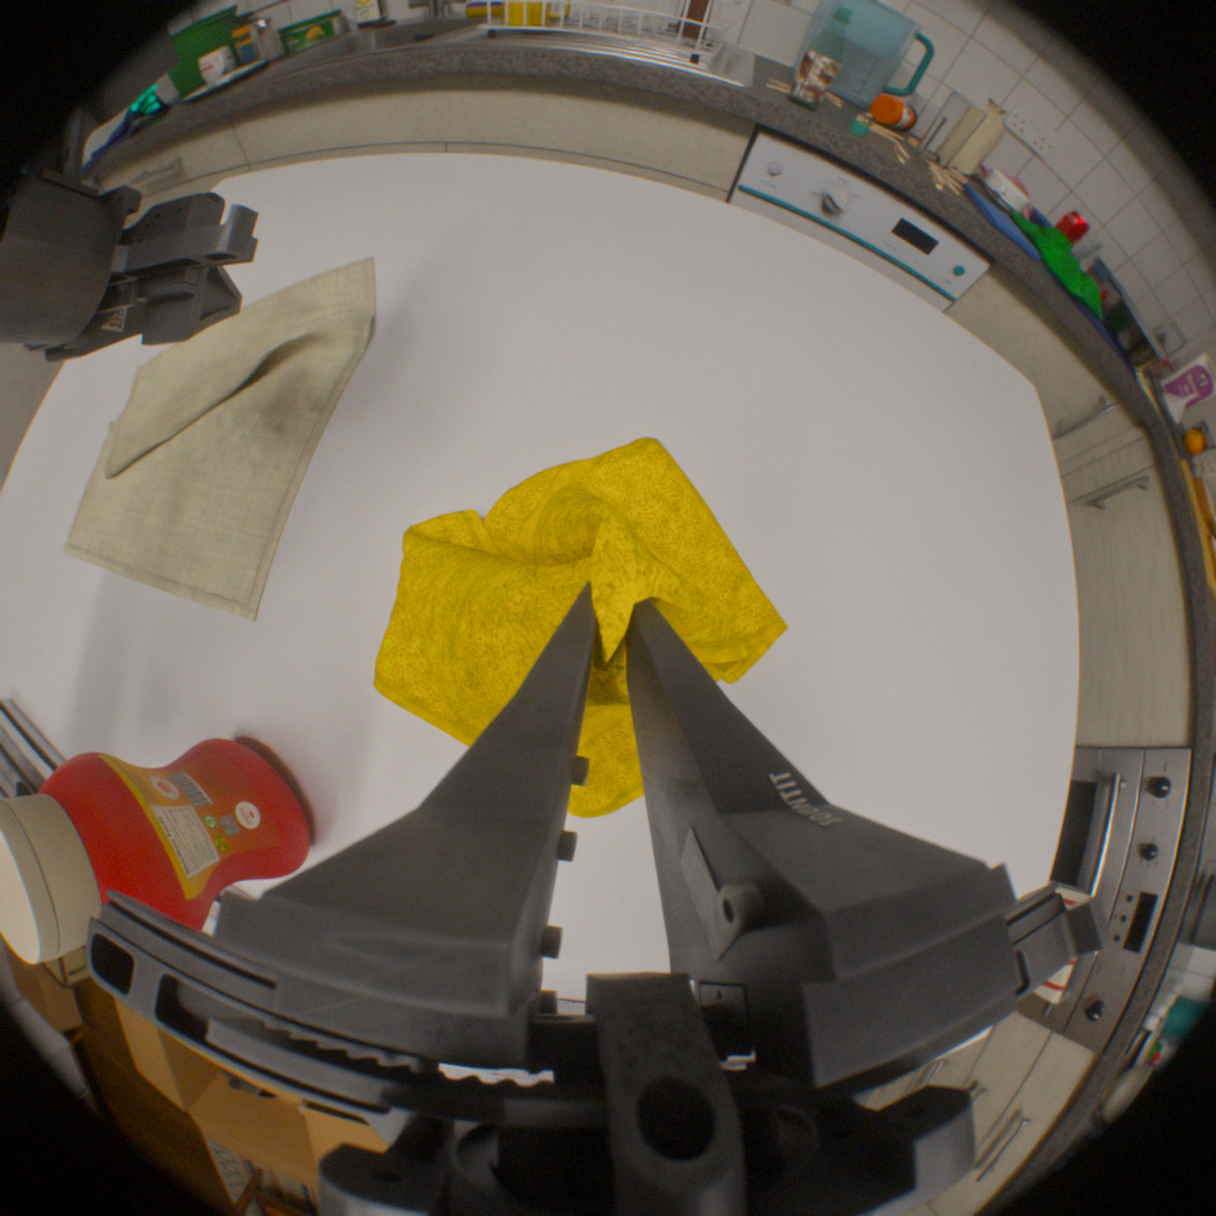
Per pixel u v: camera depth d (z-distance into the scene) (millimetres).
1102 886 357
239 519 227
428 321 275
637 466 238
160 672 199
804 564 275
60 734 166
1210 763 228
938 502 309
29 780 125
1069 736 292
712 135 397
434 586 174
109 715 183
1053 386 541
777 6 295
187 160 337
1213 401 368
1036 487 349
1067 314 371
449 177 322
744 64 358
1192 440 393
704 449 281
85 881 51
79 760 79
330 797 206
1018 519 329
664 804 70
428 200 309
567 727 59
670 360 294
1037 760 278
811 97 293
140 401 224
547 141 449
